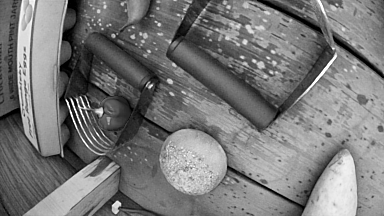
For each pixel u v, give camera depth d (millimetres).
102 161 293
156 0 187
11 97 314
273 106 174
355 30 130
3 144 302
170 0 182
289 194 212
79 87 252
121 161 297
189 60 170
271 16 156
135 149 274
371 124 152
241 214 249
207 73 169
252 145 208
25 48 199
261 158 209
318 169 189
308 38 151
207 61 170
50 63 221
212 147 205
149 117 244
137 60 221
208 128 220
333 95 160
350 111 157
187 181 208
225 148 221
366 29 125
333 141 174
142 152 271
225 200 249
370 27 123
